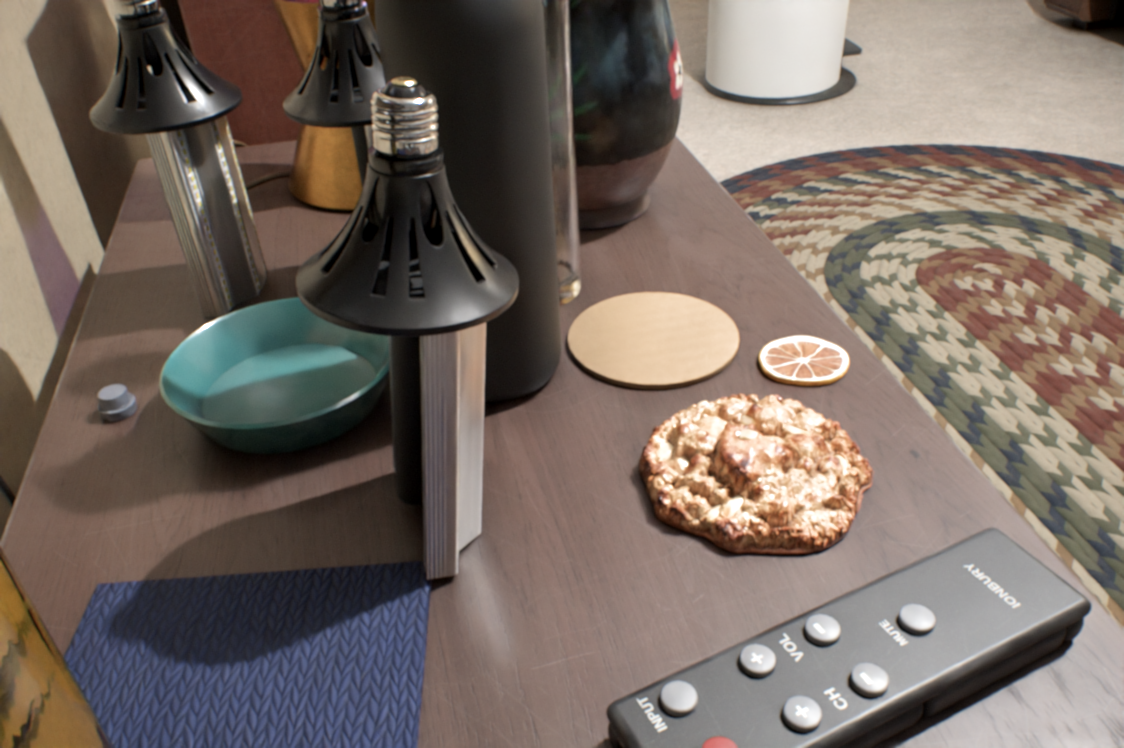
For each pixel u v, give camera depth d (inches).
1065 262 66.06
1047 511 46.52
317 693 13.64
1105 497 47.03
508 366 18.57
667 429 17.64
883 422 18.25
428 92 12.58
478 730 13.20
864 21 115.40
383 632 14.48
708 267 23.52
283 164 30.30
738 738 11.98
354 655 14.15
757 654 12.86
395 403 15.57
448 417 13.65
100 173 36.67
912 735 12.82
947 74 98.58
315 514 16.94
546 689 13.69
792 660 12.90
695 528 15.97
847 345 20.43
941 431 17.95
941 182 77.27
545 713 13.36
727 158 84.02
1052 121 86.90
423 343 12.87
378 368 19.93
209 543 16.48
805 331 20.96
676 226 25.43
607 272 23.58
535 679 13.84
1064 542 44.80
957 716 13.02
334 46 19.72
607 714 12.50
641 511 16.58
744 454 16.19
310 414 17.46
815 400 18.92
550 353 19.12
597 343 20.71
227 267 22.61
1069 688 13.29
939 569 14.09
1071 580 14.86
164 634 14.67
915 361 57.32
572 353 20.50
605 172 23.87
